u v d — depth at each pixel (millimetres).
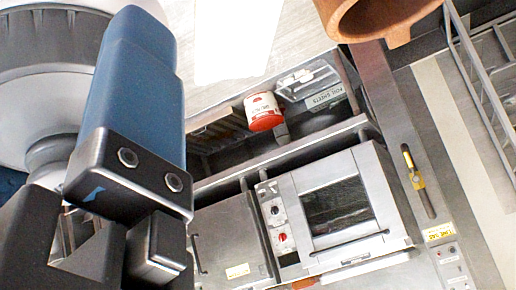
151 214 78
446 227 1880
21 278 59
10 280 58
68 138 125
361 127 2162
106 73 95
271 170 2462
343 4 316
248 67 726
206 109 2505
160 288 79
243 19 597
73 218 2912
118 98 87
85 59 120
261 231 2282
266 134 3189
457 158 2645
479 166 2590
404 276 2661
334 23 337
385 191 2013
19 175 153
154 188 78
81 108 127
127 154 77
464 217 2577
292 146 2219
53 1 123
